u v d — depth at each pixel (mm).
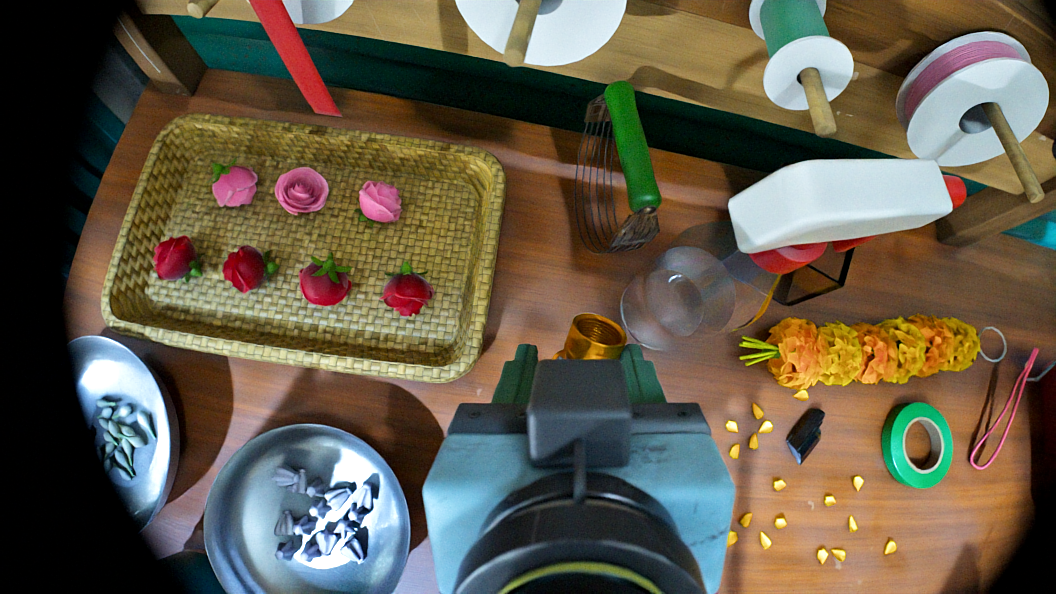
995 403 414
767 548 340
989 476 388
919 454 384
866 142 344
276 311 334
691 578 104
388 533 291
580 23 208
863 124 324
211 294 328
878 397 395
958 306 441
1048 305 467
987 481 387
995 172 346
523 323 365
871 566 347
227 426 305
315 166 373
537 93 598
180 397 304
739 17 237
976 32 212
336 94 400
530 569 107
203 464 294
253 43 554
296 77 237
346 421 321
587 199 407
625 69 310
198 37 545
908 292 434
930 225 466
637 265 396
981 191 412
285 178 334
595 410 135
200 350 292
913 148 249
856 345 360
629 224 285
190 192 348
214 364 316
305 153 367
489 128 413
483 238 351
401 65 577
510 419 166
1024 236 739
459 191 387
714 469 138
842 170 159
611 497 120
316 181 346
